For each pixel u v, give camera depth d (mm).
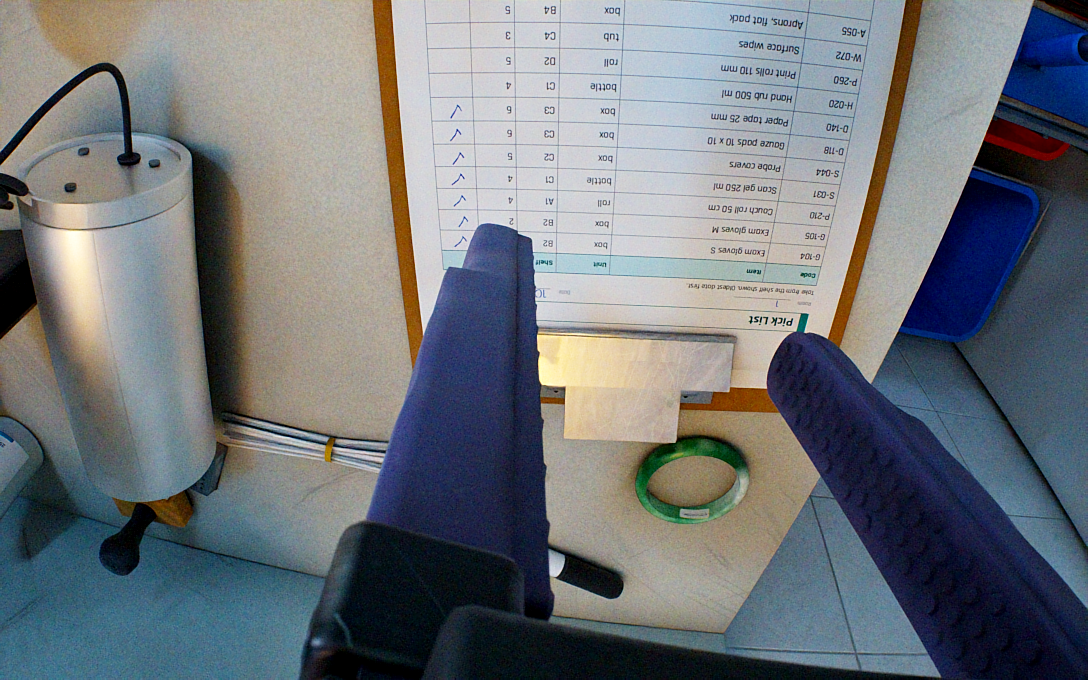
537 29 248
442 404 62
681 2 238
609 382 333
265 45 260
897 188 277
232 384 374
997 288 829
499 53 254
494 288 93
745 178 278
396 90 267
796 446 371
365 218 306
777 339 325
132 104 276
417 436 56
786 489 392
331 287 330
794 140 266
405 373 359
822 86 251
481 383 68
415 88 264
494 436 59
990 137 709
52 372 383
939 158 267
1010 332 829
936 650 76
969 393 871
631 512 412
